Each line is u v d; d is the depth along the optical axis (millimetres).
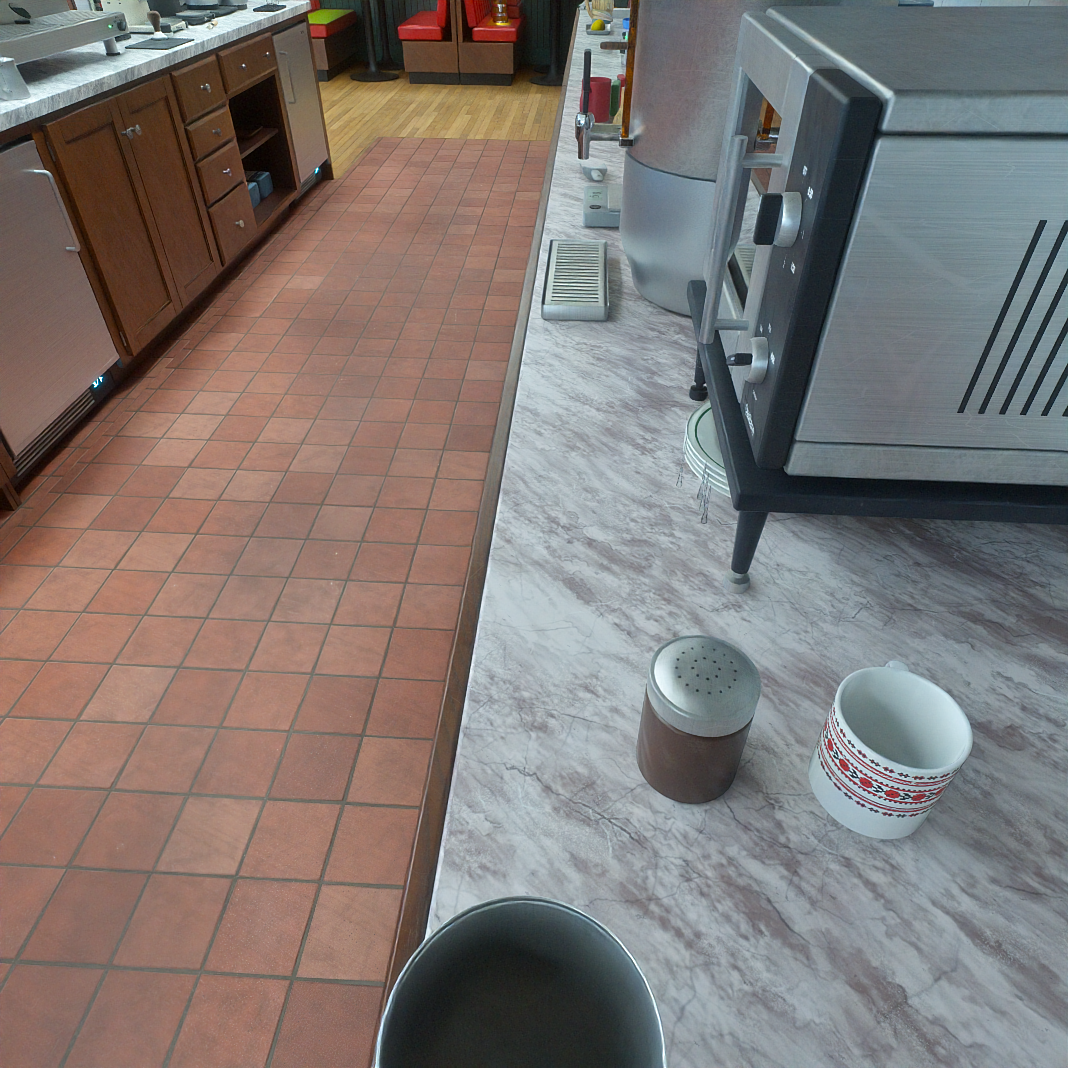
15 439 2170
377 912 1348
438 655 1803
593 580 692
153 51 2861
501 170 5002
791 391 528
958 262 463
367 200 4495
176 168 2944
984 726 573
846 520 762
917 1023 423
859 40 546
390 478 2351
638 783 534
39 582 1988
